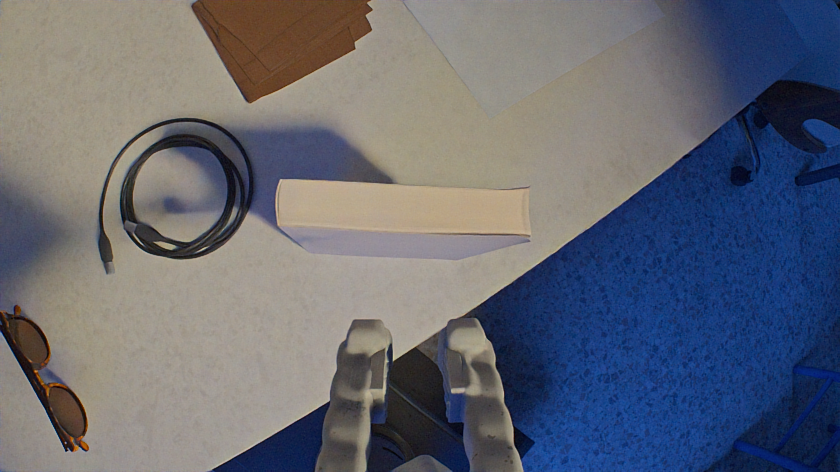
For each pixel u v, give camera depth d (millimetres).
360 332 192
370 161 438
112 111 411
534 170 458
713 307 1293
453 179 446
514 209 254
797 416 1306
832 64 881
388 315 426
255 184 423
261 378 405
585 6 488
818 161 1432
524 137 460
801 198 1397
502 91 462
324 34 439
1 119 392
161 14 427
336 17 440
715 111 499
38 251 386
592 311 1239
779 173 1391
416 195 248
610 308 1247
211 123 419
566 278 1239
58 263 388
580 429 1200
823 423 1320
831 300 1376
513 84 465
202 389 396
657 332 1259
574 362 1218
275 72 430
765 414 1288
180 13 430
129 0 424
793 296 1348
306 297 418
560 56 476
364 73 447
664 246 1289
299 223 239
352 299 423
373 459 745
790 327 1334
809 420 1313
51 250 388
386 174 439
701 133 492
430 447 914
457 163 449
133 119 413
